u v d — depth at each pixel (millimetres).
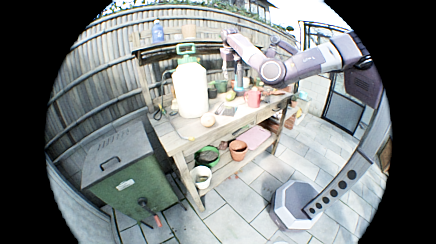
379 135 181
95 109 627
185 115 670
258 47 1013
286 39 1658
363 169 267
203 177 984
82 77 429
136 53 517
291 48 522
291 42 1805
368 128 246
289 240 694
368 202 583
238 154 1034
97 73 523
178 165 567
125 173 475
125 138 582
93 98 588
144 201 611
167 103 861
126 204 545
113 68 598
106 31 371
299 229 634
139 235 762
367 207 545
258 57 344
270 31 1330
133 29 520
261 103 811
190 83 553
